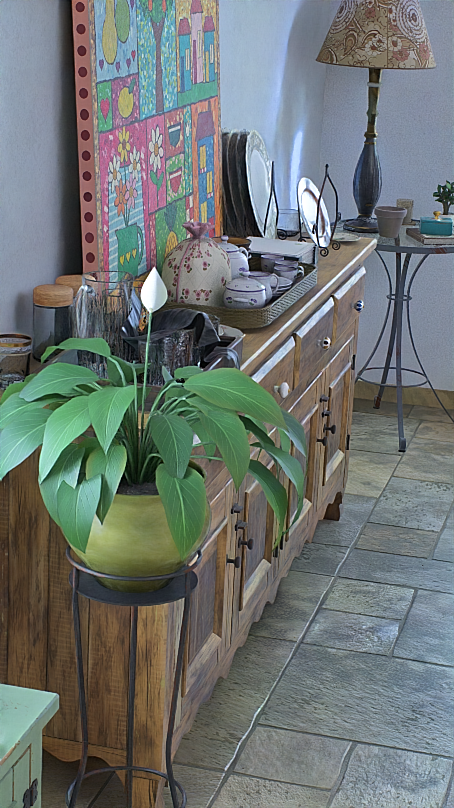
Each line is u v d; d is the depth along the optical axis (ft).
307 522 14.689
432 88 19.656
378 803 11.226
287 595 14.638
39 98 10.912
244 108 16.289
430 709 12.623
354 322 15.859
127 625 10.422
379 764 11.752
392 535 16.219
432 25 19.458
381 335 19.301
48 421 8.164
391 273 20.403
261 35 16.605
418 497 17.345
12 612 10.624
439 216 19.148
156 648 10.396
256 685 12.877
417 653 13.590
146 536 8.478
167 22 12.648
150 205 12.486
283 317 12.519
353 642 13.742
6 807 8.152
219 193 14.383
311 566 15.331
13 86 10.453
